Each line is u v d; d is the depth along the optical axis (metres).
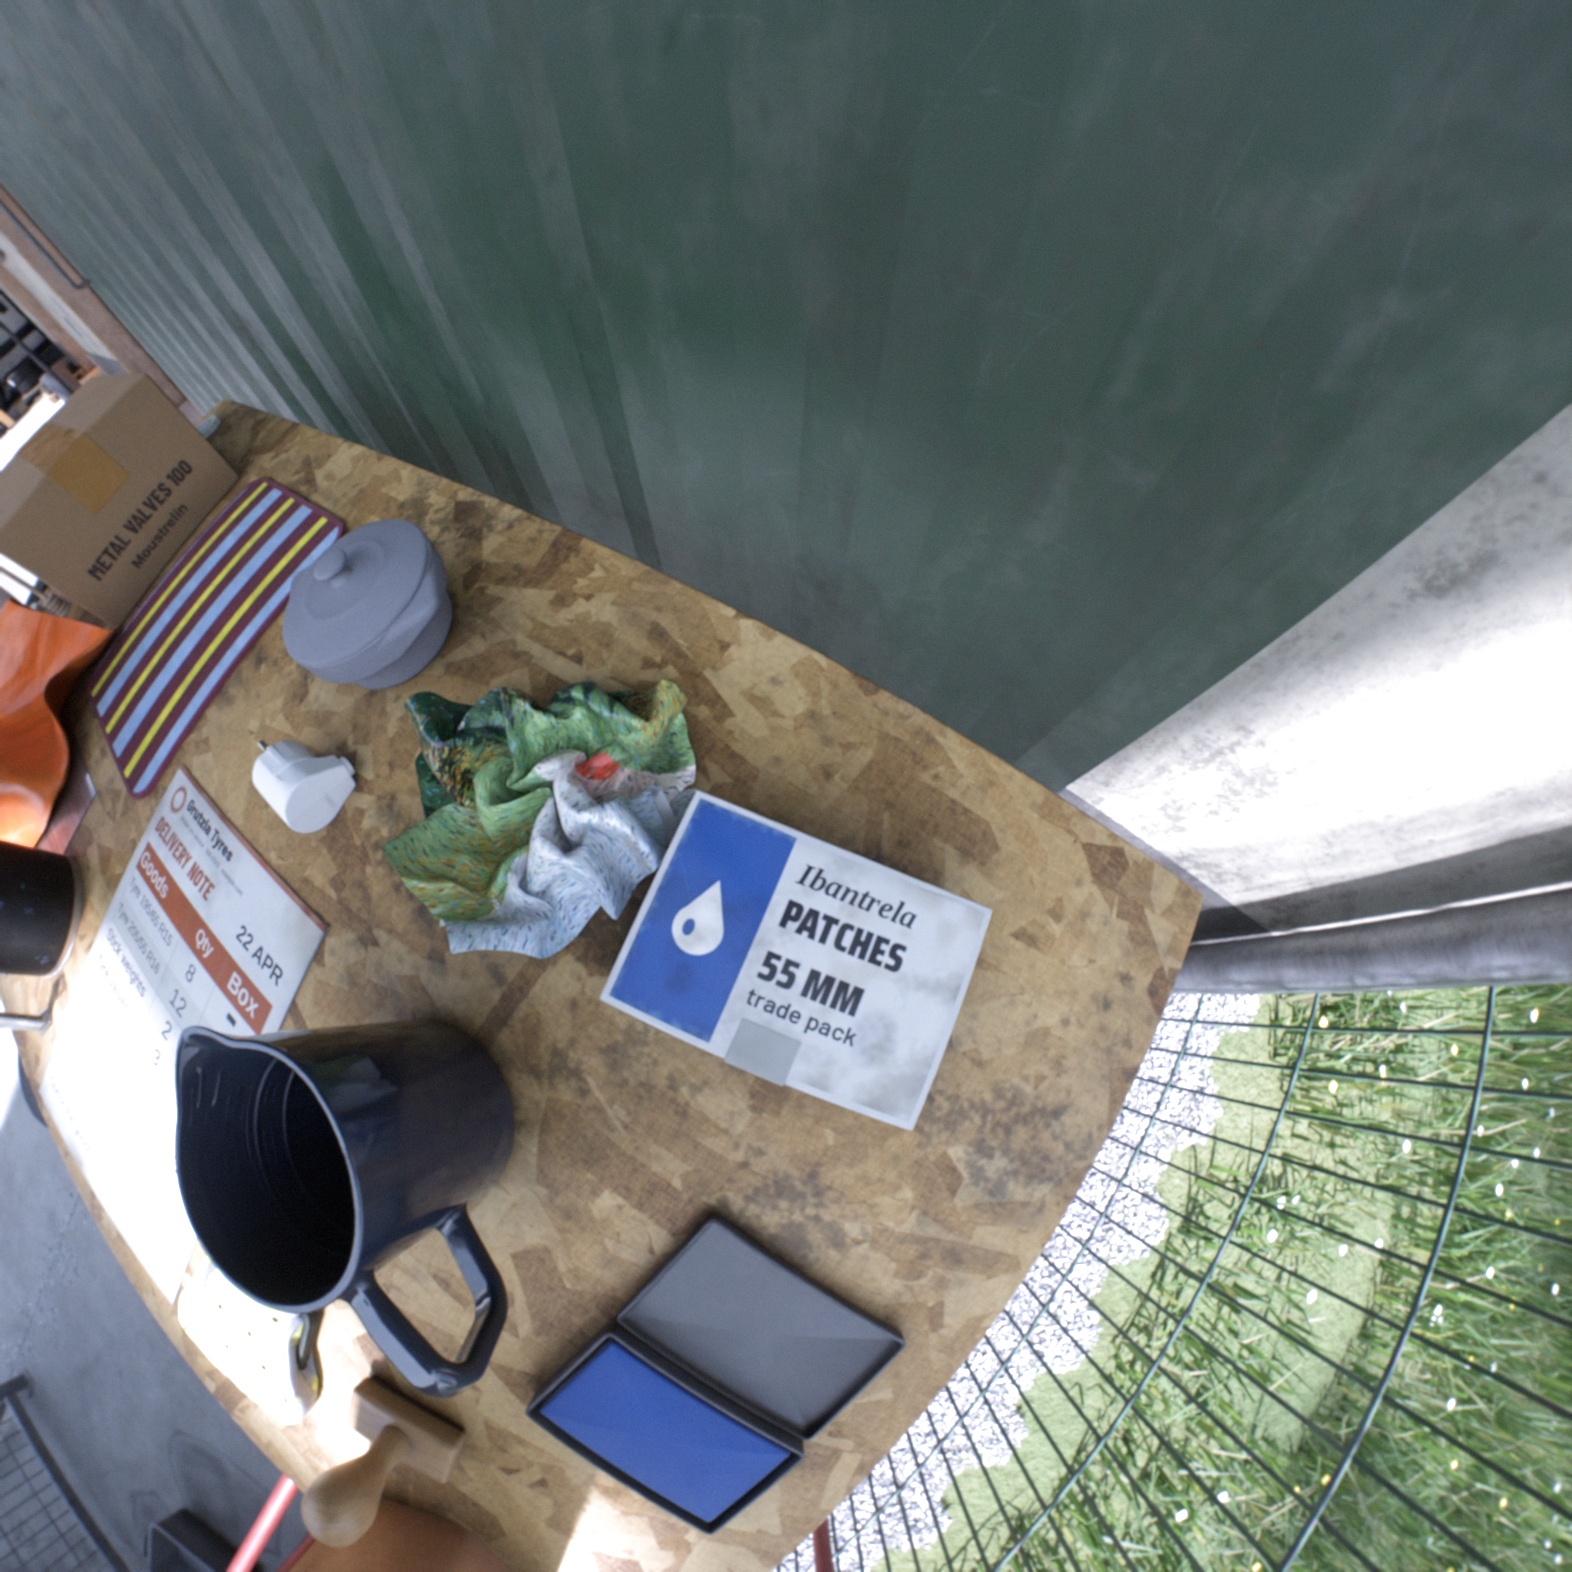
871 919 0.183
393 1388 0.154
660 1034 0.218
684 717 0.263
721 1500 0.133
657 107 0.139
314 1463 0.131
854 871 0.188
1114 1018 0.215
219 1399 0.136
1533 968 0.178
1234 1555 0.426
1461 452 0.088
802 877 0.188
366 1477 0.104
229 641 0.288
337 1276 0.110
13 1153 0.702
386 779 0.256
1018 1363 0.693
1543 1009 0.797
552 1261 0.184
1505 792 0.195
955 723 0.485
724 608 0.284
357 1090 0.125
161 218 0.297
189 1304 0.144
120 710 0.275
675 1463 0.141
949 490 0.268
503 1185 0.195
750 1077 0.212
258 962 0.222
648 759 0.255
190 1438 0.517
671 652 0.275
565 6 0.099
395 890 0.237
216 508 0.350
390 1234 0.112
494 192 0.211
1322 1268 0.668
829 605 0.431
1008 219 0.131
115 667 0.290
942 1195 0.194
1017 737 0.430
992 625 0.353
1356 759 0.284
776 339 0.247
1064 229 0.125
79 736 0.275
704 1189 0.197
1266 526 0.167
